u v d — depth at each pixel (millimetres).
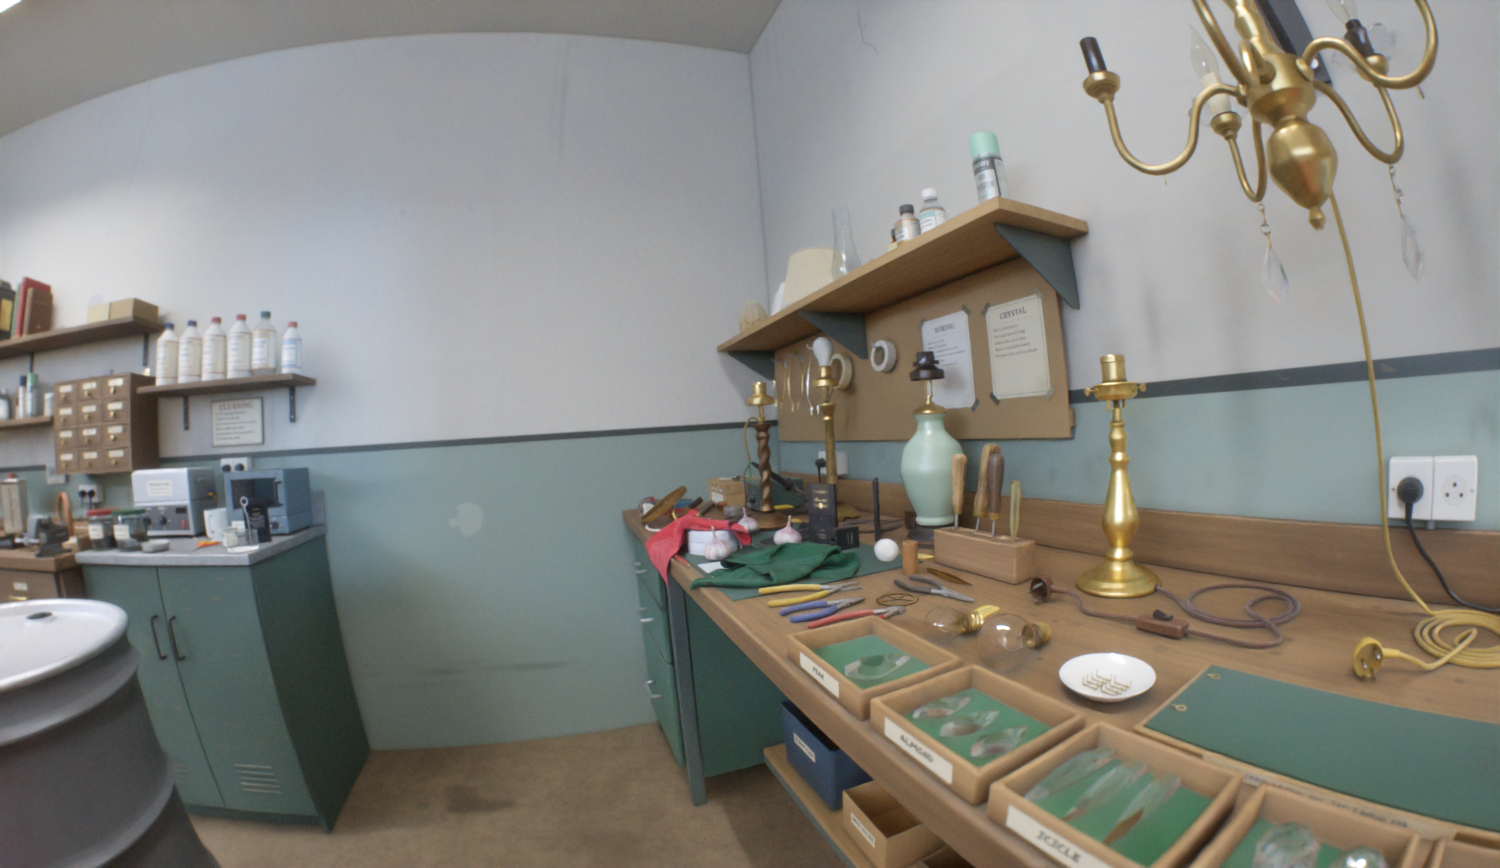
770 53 1961
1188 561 642
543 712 1781
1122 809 236
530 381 1828
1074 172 807
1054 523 903
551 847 1167
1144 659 430
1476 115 175
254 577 1032
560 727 1799
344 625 1540
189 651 913
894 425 1373
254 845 855
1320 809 143
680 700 1400
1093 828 228
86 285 1113
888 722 383
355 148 1587
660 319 2002
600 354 1920
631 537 1934
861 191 1469
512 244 1813
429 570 1671
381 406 1635
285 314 1501
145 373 1255
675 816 1340
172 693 870
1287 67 243
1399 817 107
